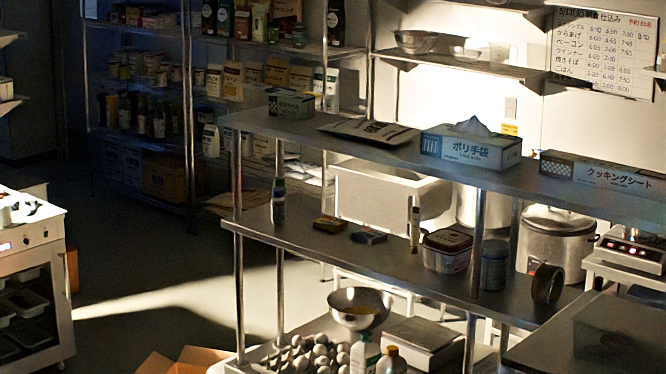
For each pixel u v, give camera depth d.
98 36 7.308
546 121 4.812
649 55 4.316
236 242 2.819
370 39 5.437
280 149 2.877
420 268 2.458
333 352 2.972
